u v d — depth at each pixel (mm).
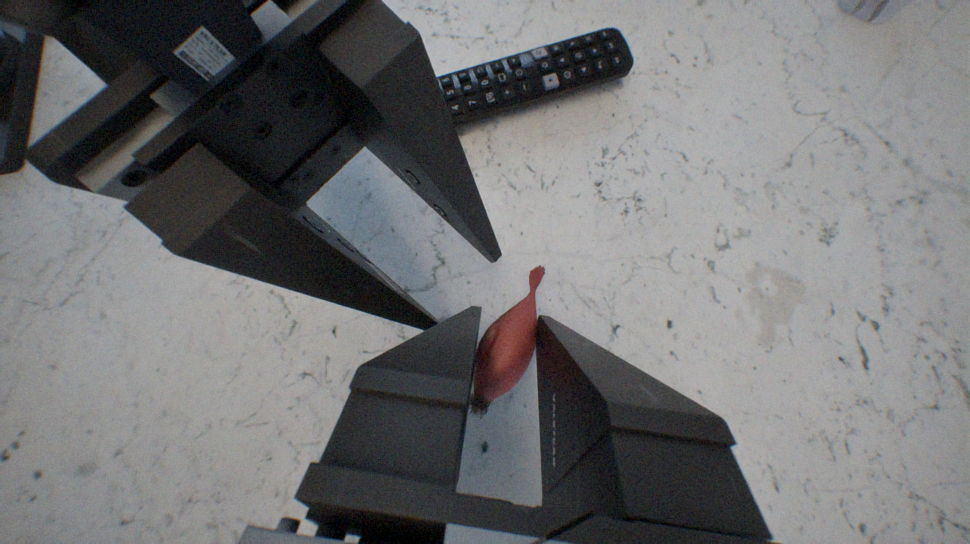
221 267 81
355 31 86
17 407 198
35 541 182
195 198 78
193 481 187
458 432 59
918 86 225
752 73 231
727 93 228
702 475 56
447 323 111
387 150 120
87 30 83
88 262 216
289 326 203
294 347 201
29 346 205
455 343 89
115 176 77
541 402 122
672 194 214
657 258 206
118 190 80
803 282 200
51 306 210
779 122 223
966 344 190
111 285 212
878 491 176
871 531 172
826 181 213
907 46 232
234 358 200
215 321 205
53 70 249
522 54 219
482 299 203
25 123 236
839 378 188
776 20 240
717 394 188
